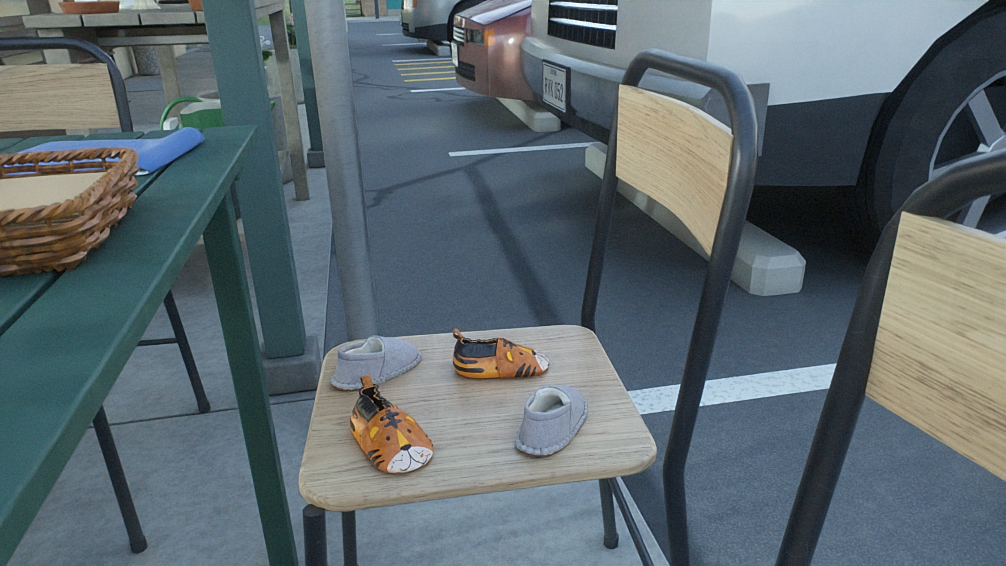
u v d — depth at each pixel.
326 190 3.461
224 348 1.966
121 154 0.622
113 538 1.297
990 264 0.357
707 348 0.656
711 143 0.659
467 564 1.212
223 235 0.948
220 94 1.467
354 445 0.772
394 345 0.909
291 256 1.665
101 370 0.364
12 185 0.568
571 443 0.764
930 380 0.401
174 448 1.544
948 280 0.380
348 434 0.791
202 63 9.531
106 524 1.331
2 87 1.356
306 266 2.526
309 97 3.772
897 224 0.405
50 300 0.443
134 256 0.512
